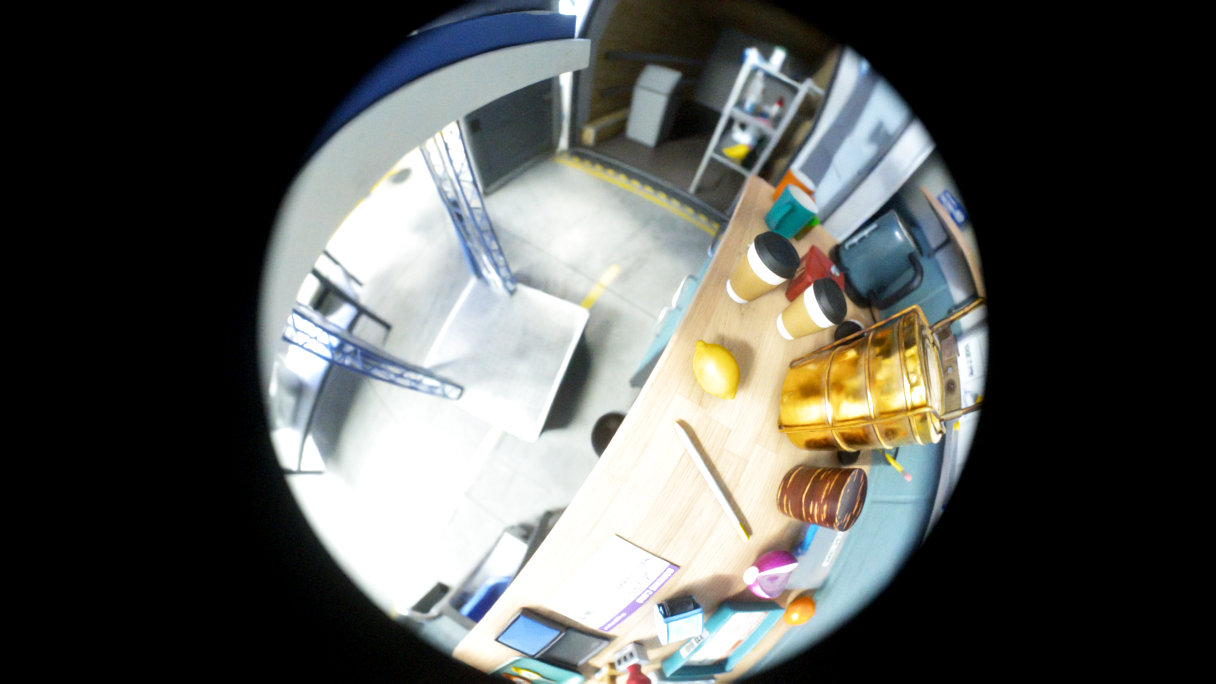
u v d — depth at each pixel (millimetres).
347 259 1101
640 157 1866
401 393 925
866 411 142
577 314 1036
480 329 946
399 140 68
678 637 118
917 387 88
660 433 249
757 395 281
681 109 2730
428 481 804
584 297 1272
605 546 193
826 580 166
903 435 100
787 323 296
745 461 248
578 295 1271
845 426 159
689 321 302
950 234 126
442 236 1290
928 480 109
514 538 674
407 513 695
